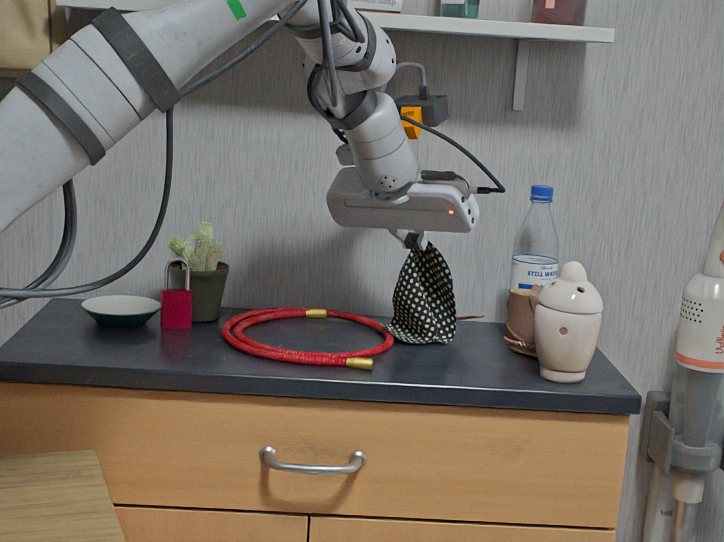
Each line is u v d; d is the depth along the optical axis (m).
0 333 1.611
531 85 1.556
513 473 1.324
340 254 1.600
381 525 1.334
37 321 1.448
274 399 1.296
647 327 1.636
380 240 1.597
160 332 1.434
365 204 1.409
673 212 1.600
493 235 1.600
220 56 1.536
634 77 1.558
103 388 1.288
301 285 1.608
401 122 1.319
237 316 1.501
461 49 1.543
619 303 1.627
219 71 0.926
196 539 1.331
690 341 1.506
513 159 1.578
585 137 1.574
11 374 1.269
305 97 1.551
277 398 1.296
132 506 1.325
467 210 1.351
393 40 1.538
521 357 1.428
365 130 1.282
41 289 0.963
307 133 1.562
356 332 1.498
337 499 1.325
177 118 1.553
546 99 1.561
